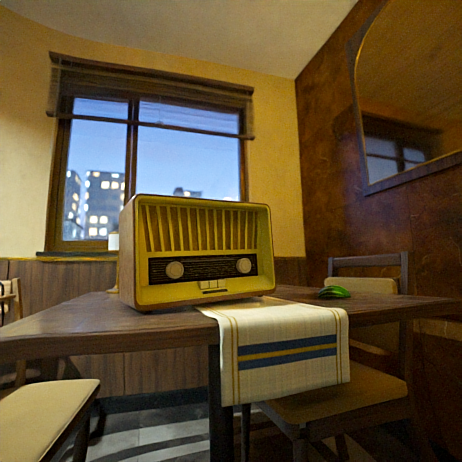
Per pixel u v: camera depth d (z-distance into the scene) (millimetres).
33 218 1574
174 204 615
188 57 2040
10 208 1543
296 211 2133
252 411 1573
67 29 1762
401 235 1316
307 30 1802
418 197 1231
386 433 1322
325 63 1903
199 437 1315
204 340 417
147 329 398
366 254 1529
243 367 421
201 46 1935
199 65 2060
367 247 1523
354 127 1636
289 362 448
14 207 1550
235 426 1413
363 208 1559
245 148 2120
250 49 1975
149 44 1893
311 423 692
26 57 1692
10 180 1563
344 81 1717
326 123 1895
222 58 2062
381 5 1431
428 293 1168
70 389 796
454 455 1121
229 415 810
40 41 1732
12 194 1556
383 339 936
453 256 1073
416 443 811
